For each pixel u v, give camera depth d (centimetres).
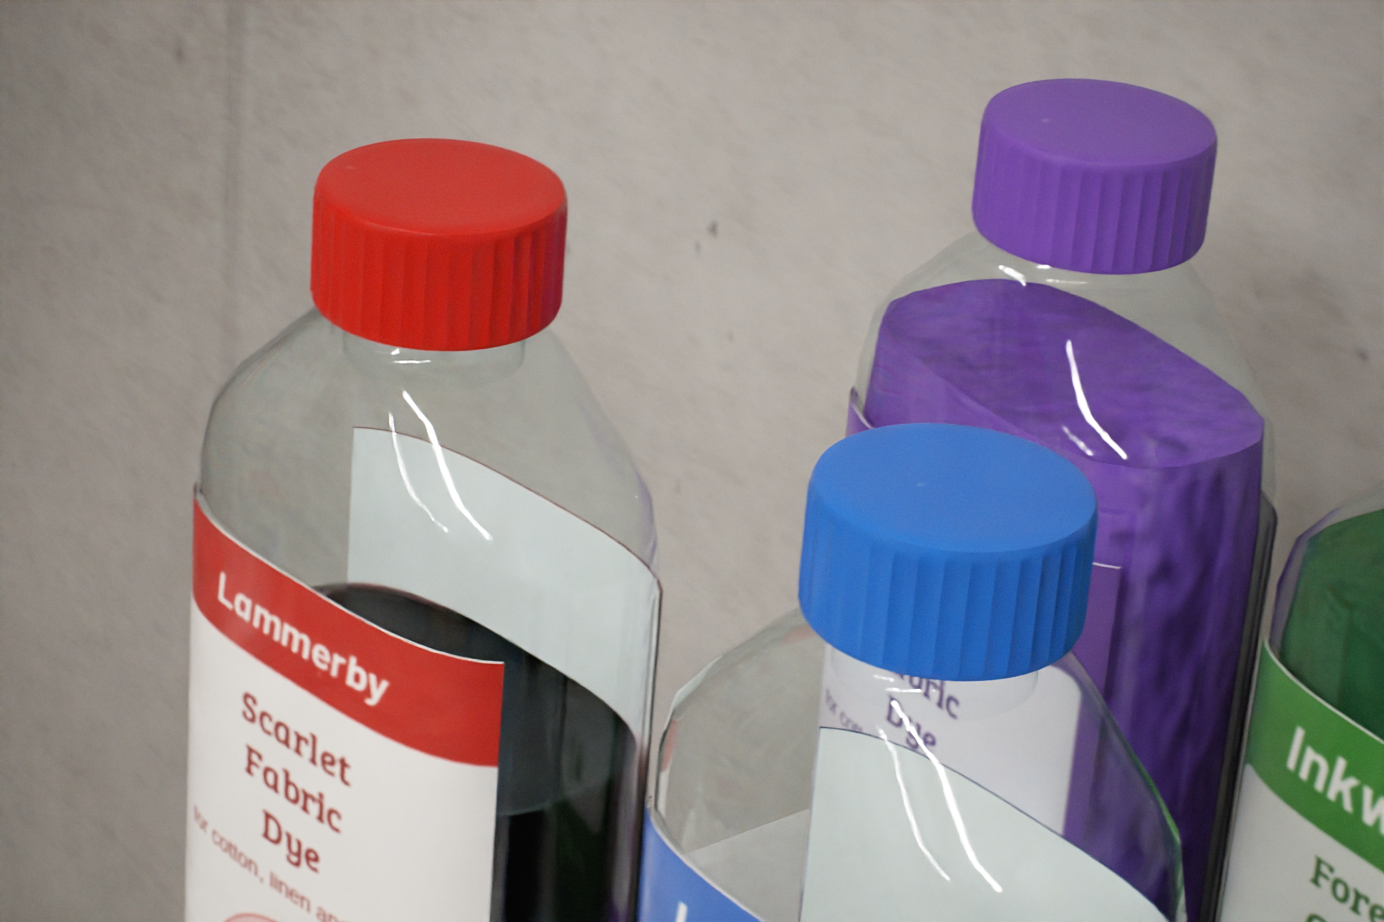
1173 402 54.5
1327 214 59.7
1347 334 60.0
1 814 99.6
